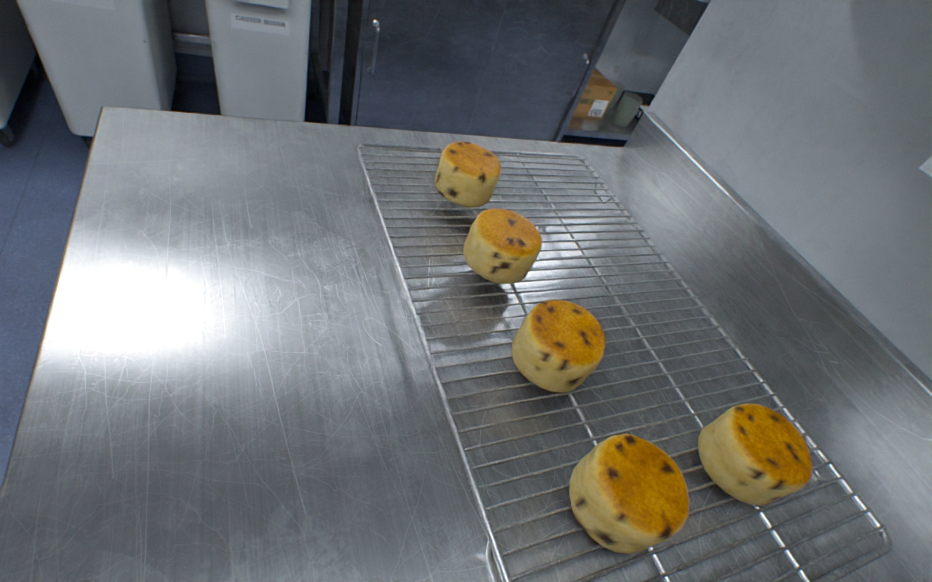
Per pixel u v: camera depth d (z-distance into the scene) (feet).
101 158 1.392
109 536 0.806
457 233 1.599
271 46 5.050
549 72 6.533
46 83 6.170
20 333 3.948
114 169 1.377
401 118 6.307
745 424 1.086
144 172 1.401
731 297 1.777
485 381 1.225
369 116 6.146
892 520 1.276
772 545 1.130
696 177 2.039
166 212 1.320
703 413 1.352
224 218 1.363
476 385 1.210
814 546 1.158
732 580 1.046
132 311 1.094
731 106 1.954
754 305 1.783
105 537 0.804
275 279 1.265
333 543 0.888
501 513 1.009
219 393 1.020
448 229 1.601
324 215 1.484
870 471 1.374
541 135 7.331
